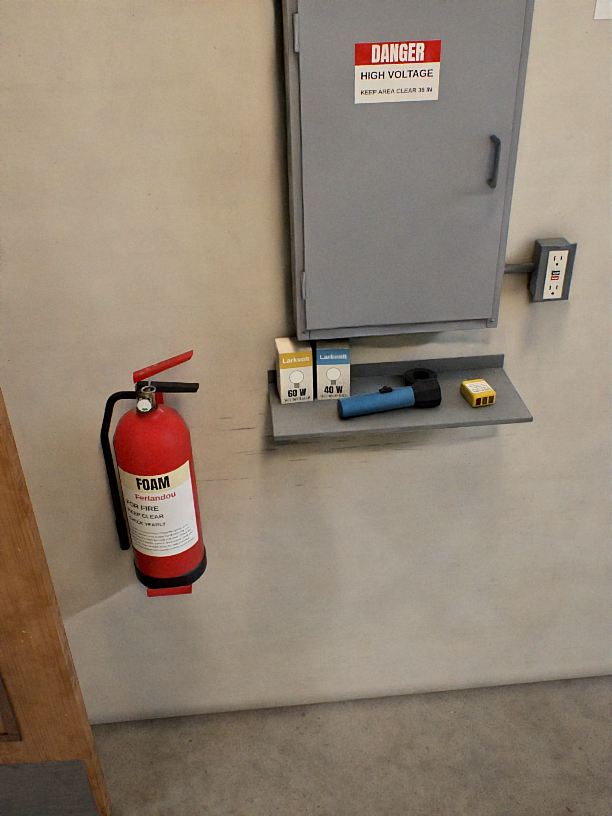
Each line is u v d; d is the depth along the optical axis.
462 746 2.022
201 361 1.562
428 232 1.357
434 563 1.910
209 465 1.696
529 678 2.172
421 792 1.920
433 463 1.750
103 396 1.583
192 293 1.485
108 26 1.237
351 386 1.584
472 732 2.055
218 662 2.022
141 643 1.960
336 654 2.048
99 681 2.018
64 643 1.566
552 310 1.575
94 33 1.240
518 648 2.102
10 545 1.400
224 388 1.599
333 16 1.166
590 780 1.936
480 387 1.516
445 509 1.823
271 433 1.668
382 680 2.119
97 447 1.645
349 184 1.300
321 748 2.027
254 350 1.560
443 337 1.585
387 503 1.798
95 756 1.765
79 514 1.733
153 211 1.397
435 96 1.239
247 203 1.405
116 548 1.793
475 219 1.353
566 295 1.506
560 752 2.001
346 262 1.372
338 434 1.454
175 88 1.294
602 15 1.294
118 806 1.909
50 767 1.736
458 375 1.610
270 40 1.269
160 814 1.890
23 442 1.622
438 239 1.365
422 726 2.073
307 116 1.238
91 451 1.649
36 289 1.452
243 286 1.487
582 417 1.721
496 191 1.330
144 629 1.936
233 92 1.305
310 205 1.313
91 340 1.516
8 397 1.564
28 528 1.383
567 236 1.495
